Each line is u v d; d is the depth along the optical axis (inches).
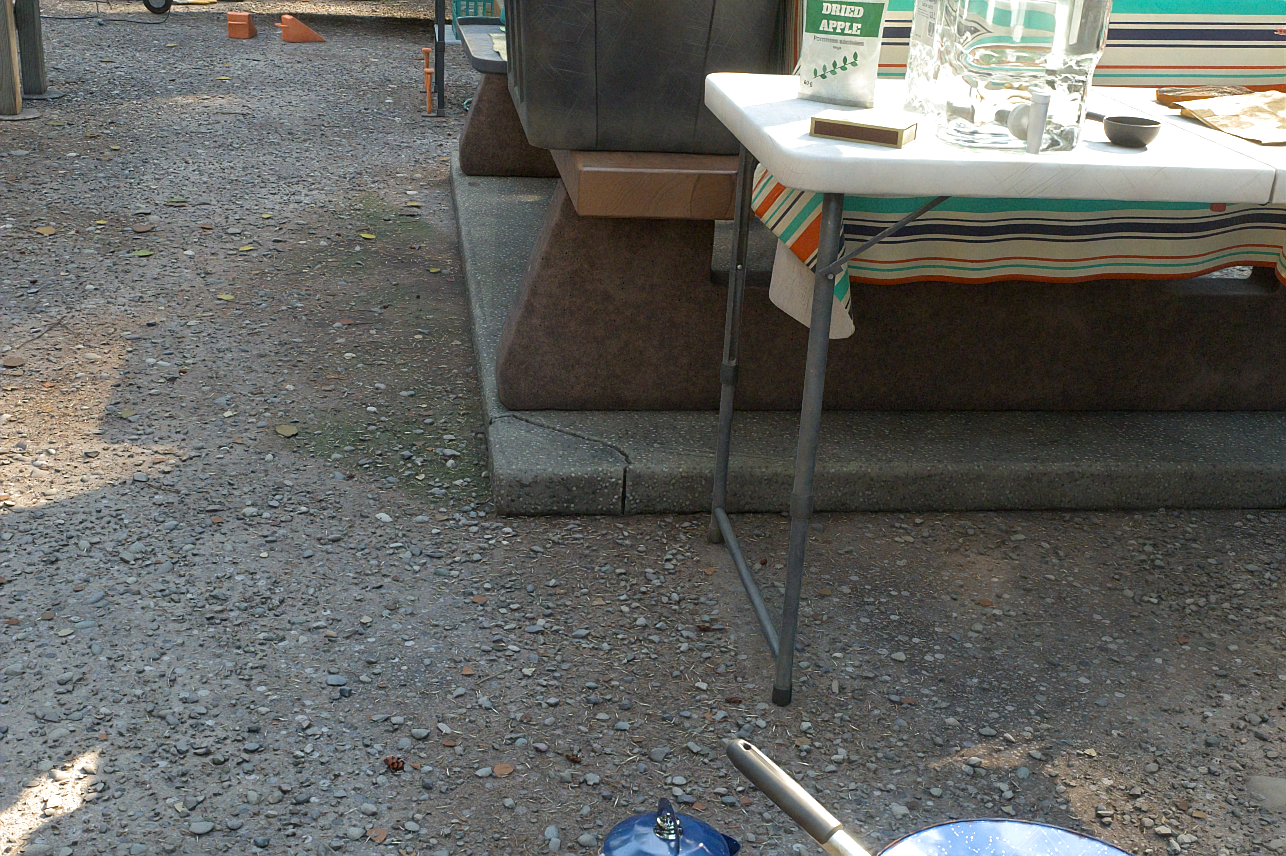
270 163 199.60
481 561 97.90
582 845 71.55
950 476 108.07
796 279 100.18
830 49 83.25
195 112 228.60
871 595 96.71
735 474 105.57
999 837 47.74
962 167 72.00
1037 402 118.78
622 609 93.09
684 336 112.43
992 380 117.49
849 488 107.32
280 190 186.65
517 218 165.92
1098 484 110.12
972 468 108.22
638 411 114.11
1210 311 118.04
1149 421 118.53
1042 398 118.71
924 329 115.06
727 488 105.91
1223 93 90.43
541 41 99.68
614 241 108.95
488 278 144.10
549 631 90.22
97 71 255.79
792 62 103.91
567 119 102.05
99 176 187.83
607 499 104.62
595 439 108.73
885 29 97.19
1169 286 118.65
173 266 153.84
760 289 111.94
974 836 47.68
